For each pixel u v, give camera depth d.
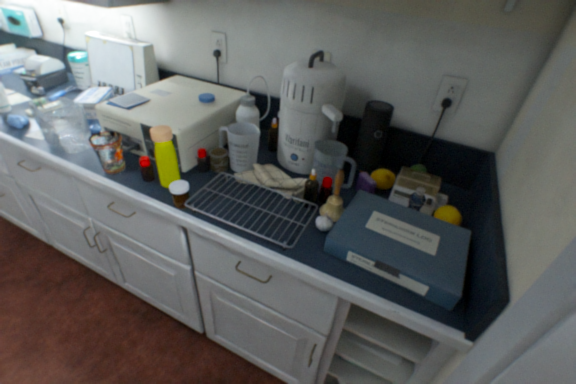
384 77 1.061
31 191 1.420
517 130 0.881
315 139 1.034
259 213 0.945
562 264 0.423
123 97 1.126
